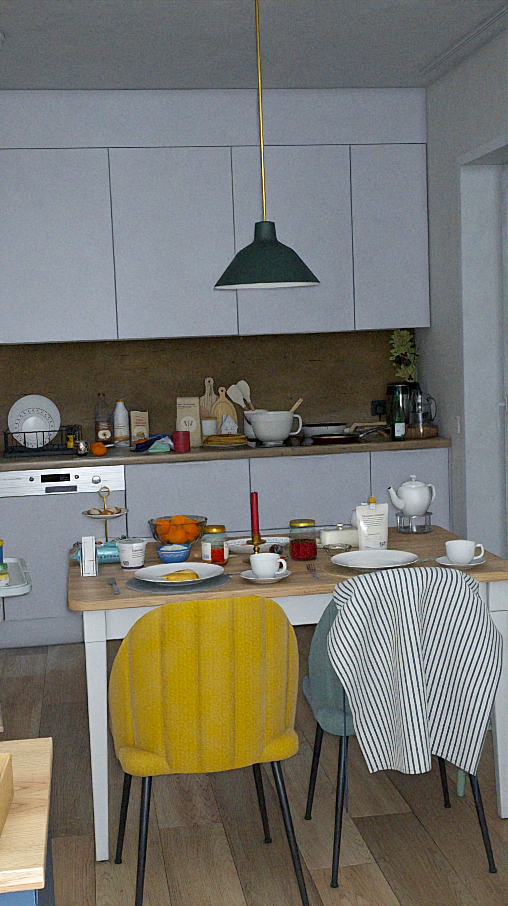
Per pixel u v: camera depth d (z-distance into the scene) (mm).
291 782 3750
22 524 5429
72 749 4130
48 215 5580
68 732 4310
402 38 4814
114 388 6001
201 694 2740
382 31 4688
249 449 5558
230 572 3430
